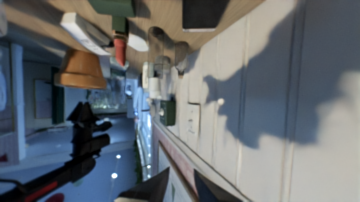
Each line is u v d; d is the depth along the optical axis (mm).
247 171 183
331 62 107
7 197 218
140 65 448
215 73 255
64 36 244
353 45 97
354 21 97
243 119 192
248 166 182
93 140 364
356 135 95
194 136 336
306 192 122
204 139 290
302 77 125
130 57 361
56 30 222
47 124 3110
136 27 205
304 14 126
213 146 260
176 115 469
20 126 1962
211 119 266
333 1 107
